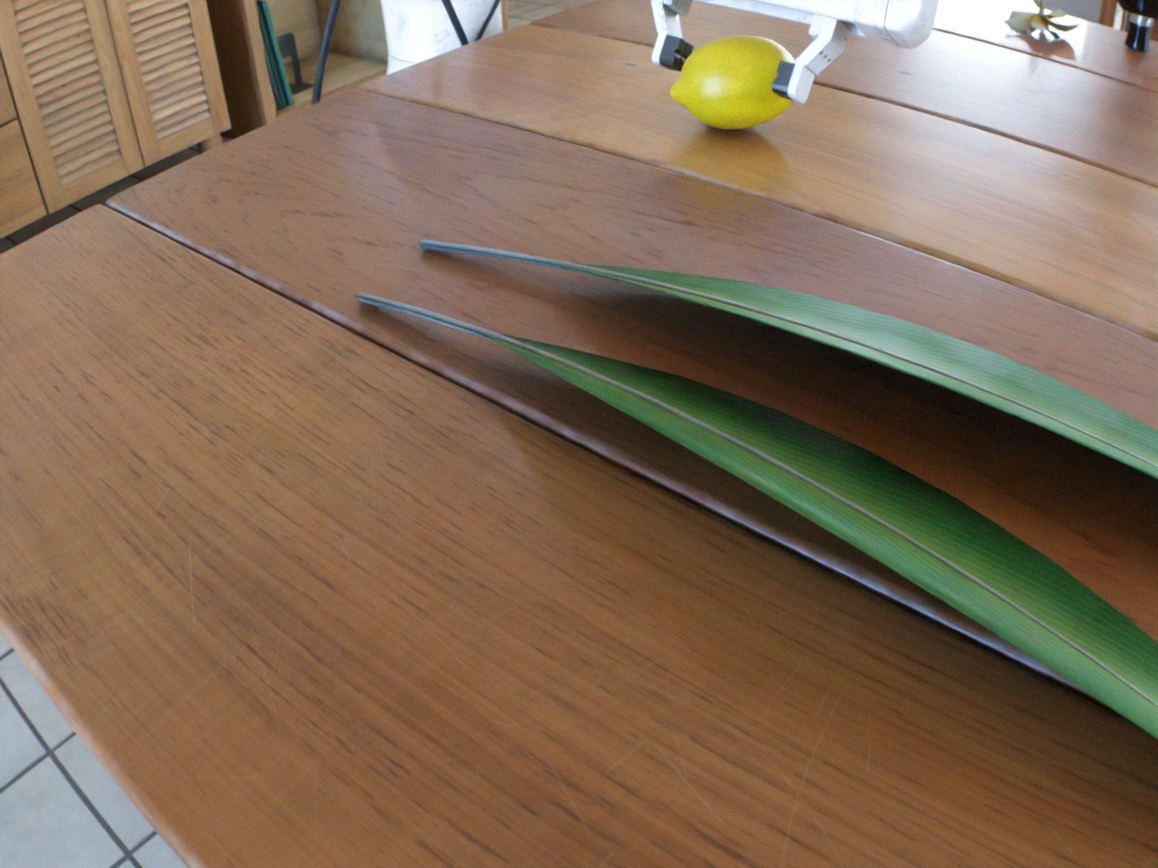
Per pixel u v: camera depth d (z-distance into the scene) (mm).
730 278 401
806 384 342
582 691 244
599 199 463
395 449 322
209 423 338
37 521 299
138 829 970
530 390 345
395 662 253
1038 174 485
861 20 447
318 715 240
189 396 351
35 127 1859
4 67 1747
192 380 359
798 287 394
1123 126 551
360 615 266
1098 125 550
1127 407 325
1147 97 601
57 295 422
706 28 697
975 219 442
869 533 247
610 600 268
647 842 210
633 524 291
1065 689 235
